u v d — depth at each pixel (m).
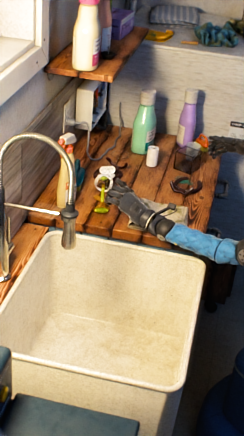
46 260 2.098
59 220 2.132
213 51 2.646
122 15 2.408
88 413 1.299
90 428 1.266
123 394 1.575
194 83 2.711
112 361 2.065
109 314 2.207
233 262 1.839
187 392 2.713
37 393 1.647
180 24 2.930
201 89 2.717
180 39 2.764
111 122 2.889
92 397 1.607
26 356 1.589
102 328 2.199
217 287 3.207
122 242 2.132
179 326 2.165
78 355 2.076
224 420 2.365
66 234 1.714
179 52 2.659
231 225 3.020
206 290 3.232
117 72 2.087
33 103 2.030
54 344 2.111
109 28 2.178
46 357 2.056
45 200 2.230
